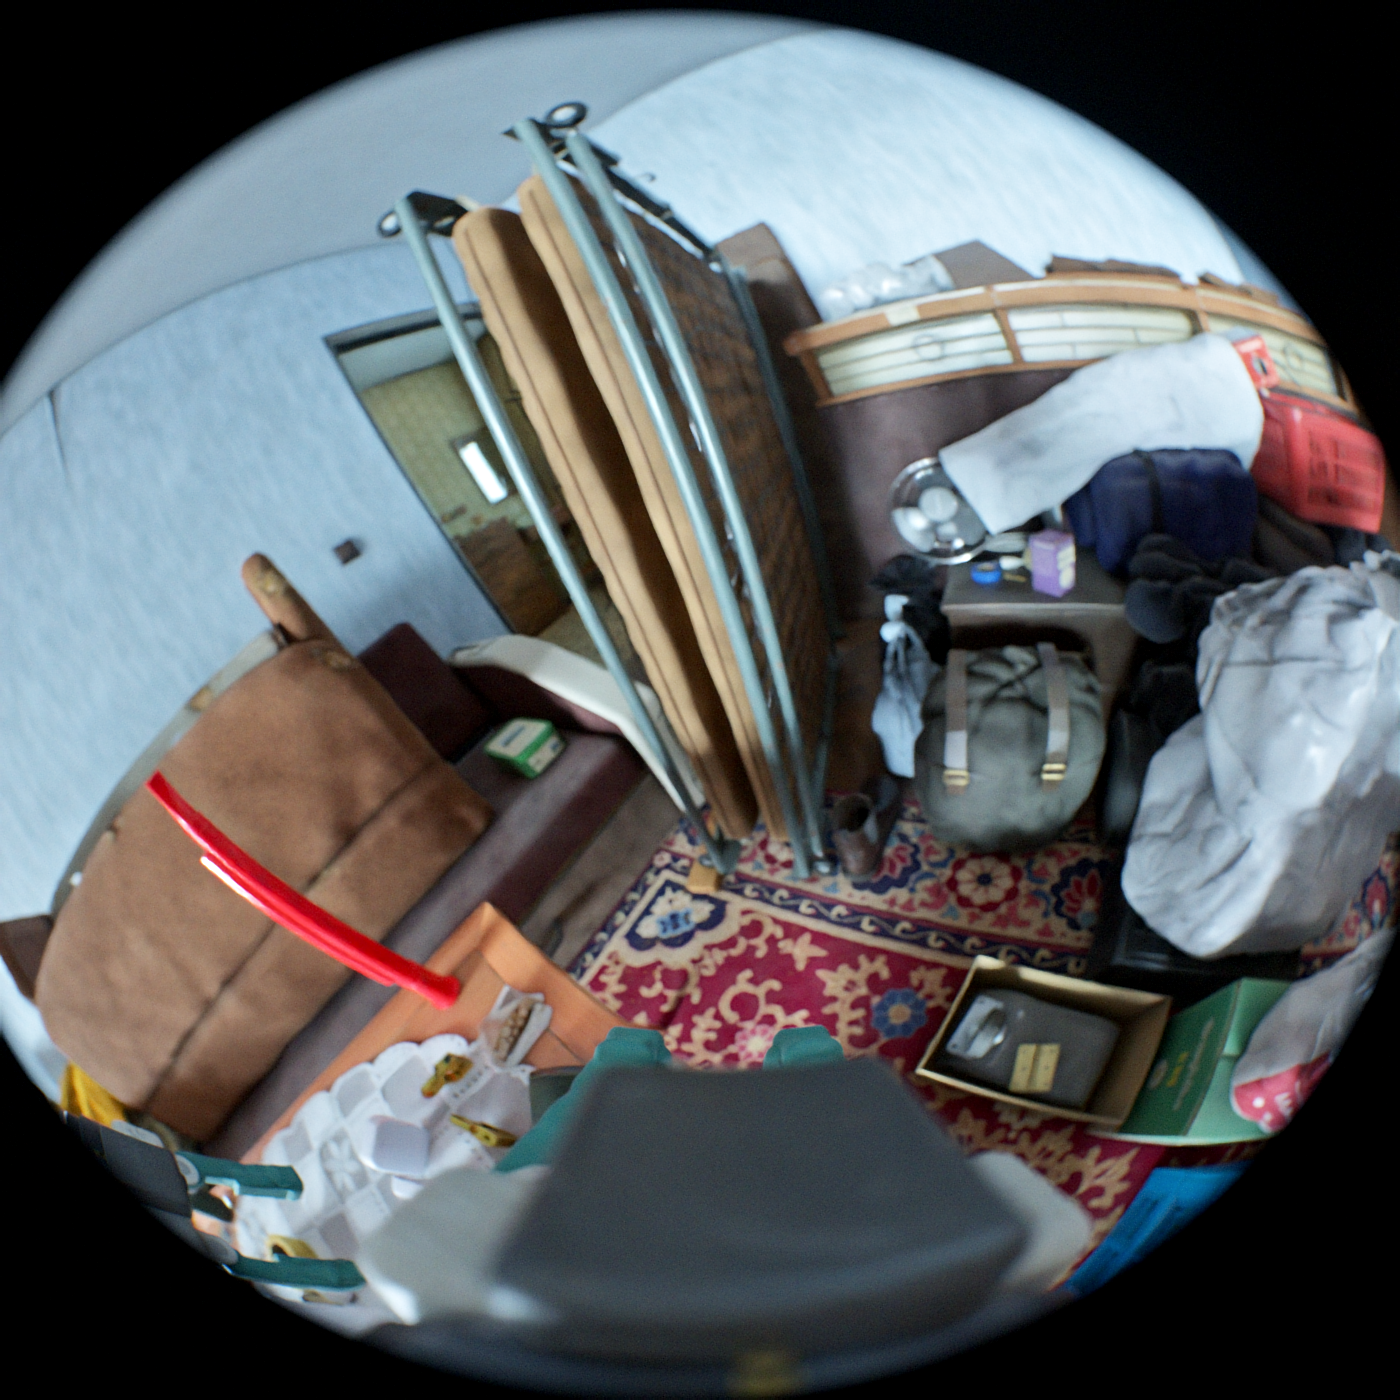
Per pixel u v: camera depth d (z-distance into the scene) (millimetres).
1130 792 494
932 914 714
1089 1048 308
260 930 503
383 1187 191
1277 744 138
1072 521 668
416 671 1228
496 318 338
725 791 815
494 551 3011
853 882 853
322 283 764
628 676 633
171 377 502
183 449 661
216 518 828
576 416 434
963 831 703
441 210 240
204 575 837
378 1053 365
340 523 1155
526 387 400
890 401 818
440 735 1249
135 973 289
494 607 1627
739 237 865
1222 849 209
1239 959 192
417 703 1217
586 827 924
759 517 706
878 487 1010
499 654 1121
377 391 2327
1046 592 645
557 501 3612
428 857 757
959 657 663
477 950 473
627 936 970
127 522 576
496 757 1019
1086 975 440
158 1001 305
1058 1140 250
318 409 986
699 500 424
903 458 912
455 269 1144
